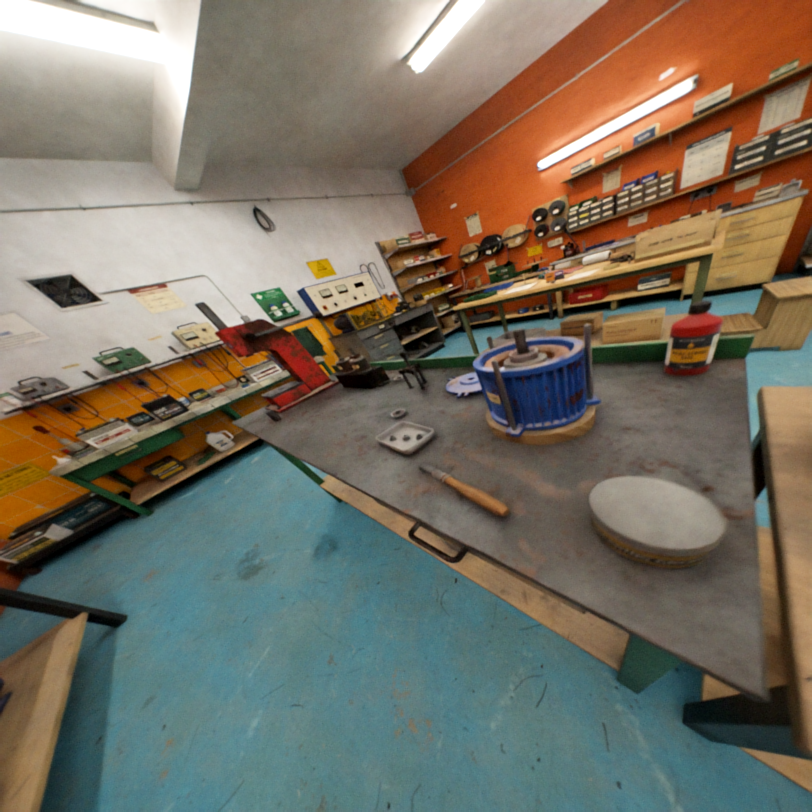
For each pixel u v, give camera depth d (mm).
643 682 452
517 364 379
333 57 1801
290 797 614
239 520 1659
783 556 260
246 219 2660
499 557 274
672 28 2036
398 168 3716
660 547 201
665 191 2536
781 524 282
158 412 2056
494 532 301
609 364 574
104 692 959
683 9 1964
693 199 2502
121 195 2088
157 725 820
